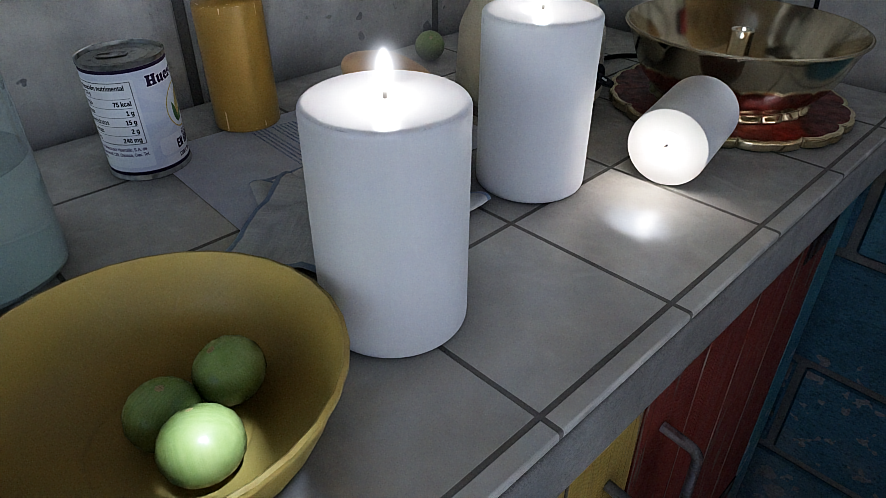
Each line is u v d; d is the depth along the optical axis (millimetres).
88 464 348
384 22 949
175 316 418
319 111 354
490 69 538
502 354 425
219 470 311
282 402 374
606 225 556
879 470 1055
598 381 405
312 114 351
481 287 484
